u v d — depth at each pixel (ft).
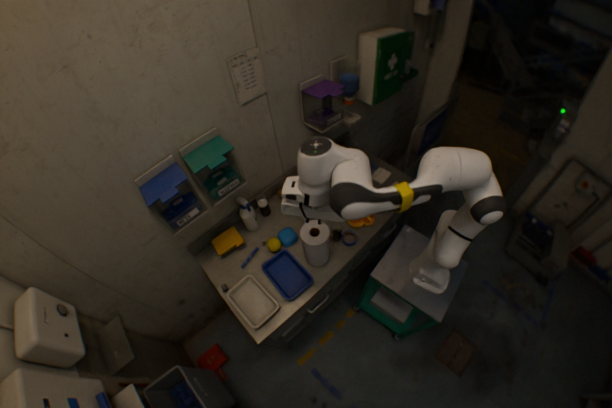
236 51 2.553
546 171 5.099
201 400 2.674
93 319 2.915
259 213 4.501
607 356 3.100
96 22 1.312
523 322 4.743
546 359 3.872
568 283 4.978
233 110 3.058
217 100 2.798
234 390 4.748
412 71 5.608
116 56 1.651
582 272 5.003
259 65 2.882
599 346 3.394
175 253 3.715
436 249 2.626
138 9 1.517
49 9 0.930
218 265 3.891
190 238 3.798
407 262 3.708
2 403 0.670
